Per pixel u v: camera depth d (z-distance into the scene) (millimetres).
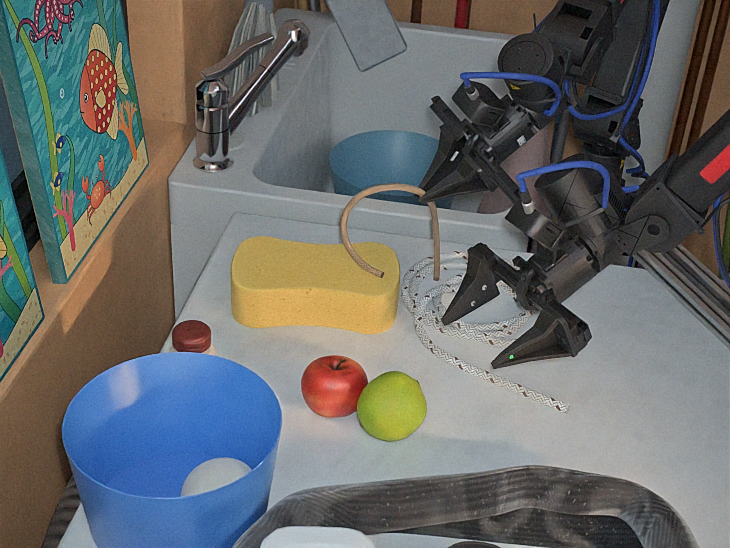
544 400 1212
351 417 1185
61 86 1325
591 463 1149
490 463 1140
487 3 2320
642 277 1431
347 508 994
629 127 1461
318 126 2157
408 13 2360
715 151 1074
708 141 1076
